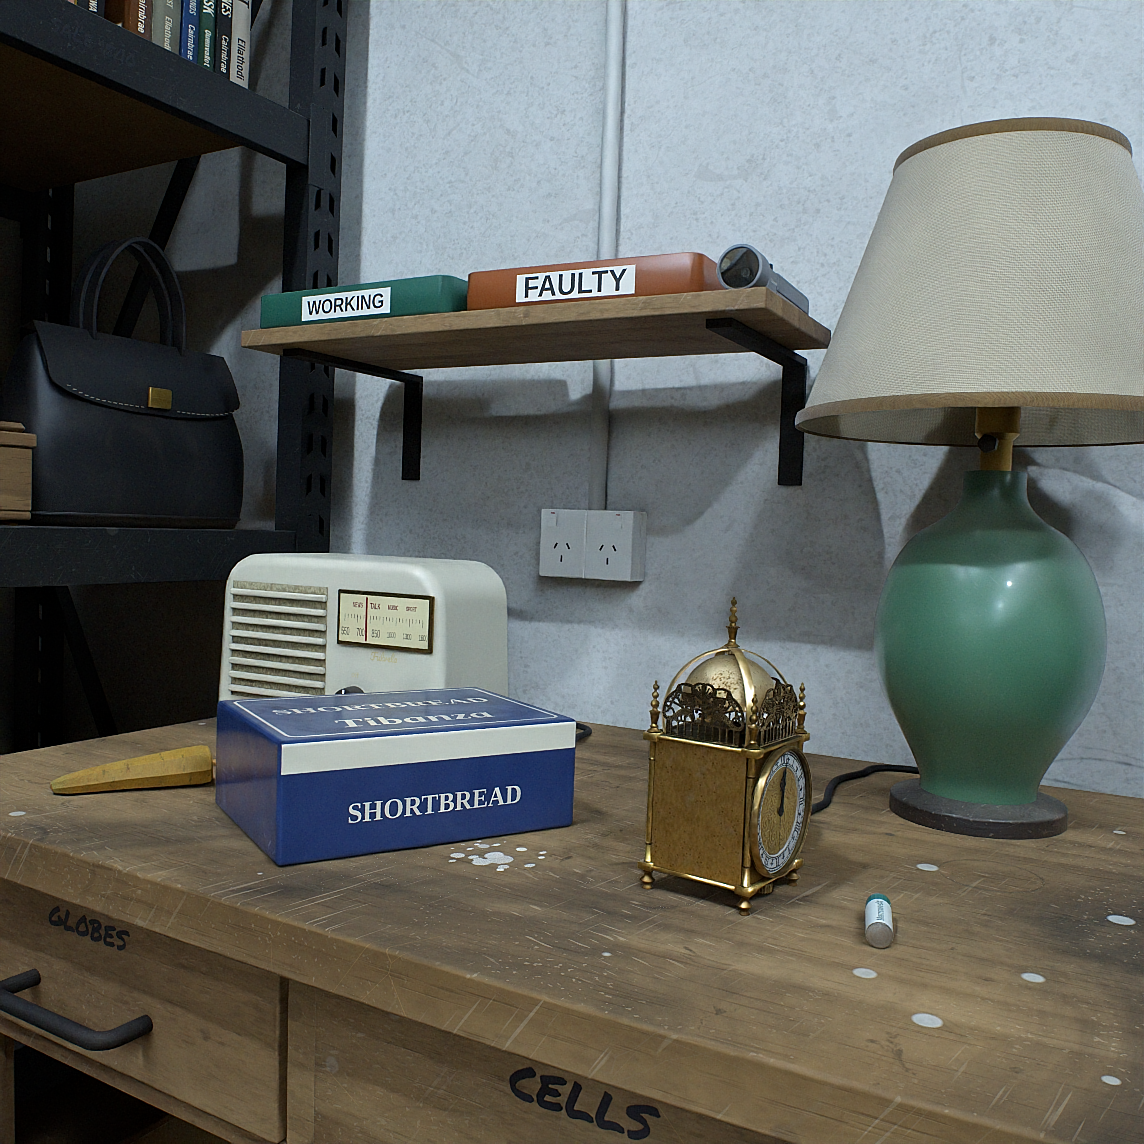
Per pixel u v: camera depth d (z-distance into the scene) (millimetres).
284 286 1277
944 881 666
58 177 1448
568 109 1197
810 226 1061
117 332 1459
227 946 589
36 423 1050
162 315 1231
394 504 1332
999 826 765
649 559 1157
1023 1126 385
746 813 594
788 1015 472
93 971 697
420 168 1303
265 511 1444
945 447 1000
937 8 994
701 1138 479
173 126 1244
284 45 1414
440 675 956
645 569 1160
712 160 1112
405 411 1311
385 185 1331
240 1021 627
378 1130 575
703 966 524
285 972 567
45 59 965
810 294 1062
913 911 610
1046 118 724
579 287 936
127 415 1123
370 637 980
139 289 1445
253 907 580
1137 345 682
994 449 791
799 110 1064
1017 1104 400
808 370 1065
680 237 1132
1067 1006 488
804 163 1063
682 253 891
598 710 1192
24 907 734
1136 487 920
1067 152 718
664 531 1148
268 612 1036
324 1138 596
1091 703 777
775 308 854
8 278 1564
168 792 809
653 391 1151
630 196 1160
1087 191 711
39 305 1527
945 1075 421
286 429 1279
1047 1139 379
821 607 1063
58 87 1133
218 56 1178
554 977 505
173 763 814
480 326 969
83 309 1120
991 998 495
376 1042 575
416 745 690
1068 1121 388
